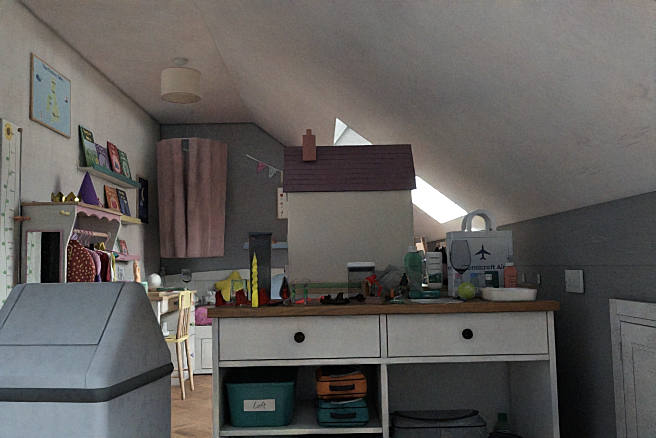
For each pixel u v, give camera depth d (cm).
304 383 259.6
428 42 190.2
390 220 272.3
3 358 137.0
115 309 142.9
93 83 439.8
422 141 289.2
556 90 164.9
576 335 237.7
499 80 181.6
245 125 621.2
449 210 438.5
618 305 199.8
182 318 424.4
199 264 610.1
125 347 139.6
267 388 215.6
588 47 138.5
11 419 132.6
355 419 213.3
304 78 329.2
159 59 429.8
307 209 272.5
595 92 153.2
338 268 270.5
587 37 135.5
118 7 343.6
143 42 397.1
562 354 252.1
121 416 136.8
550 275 263.5
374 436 247.9
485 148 241.3
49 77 365.0
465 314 214.0
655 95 138.1
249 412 215.7
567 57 147.5
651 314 179.8
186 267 609.8
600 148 178.0
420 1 170.5
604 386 214.9
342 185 273.1
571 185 217.2
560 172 213.3
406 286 240.3
